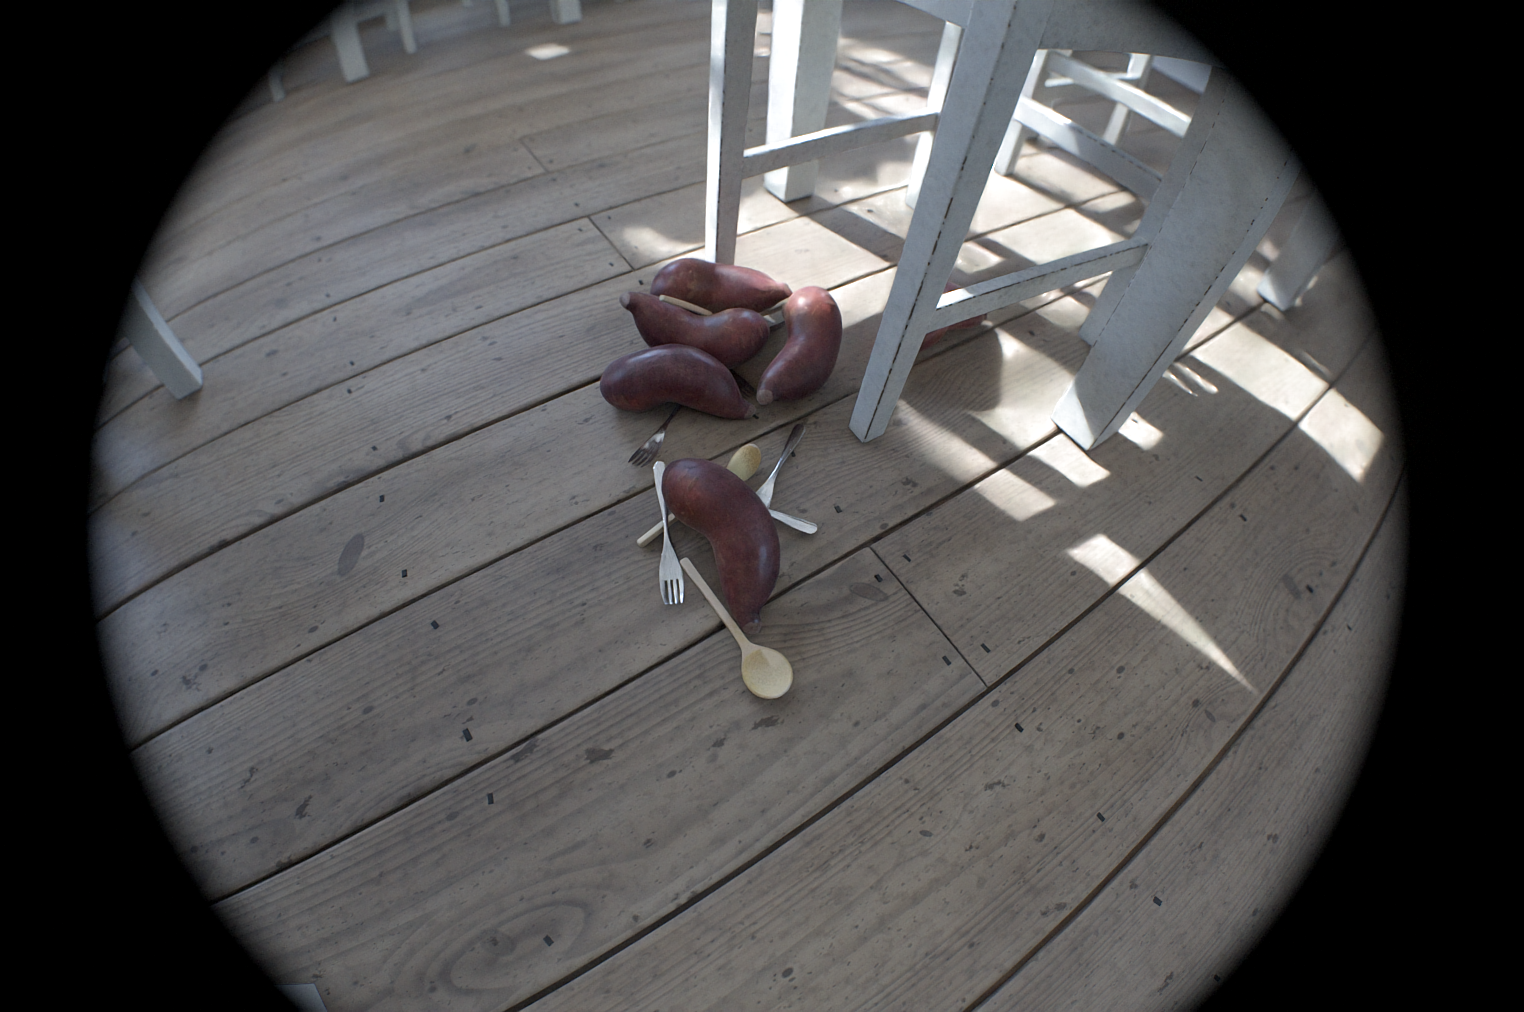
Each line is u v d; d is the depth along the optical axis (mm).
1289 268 780
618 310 746
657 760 454
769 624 520
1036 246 871
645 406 614
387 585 527
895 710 481
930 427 653
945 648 512
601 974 374
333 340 708
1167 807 441
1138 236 617
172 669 468
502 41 1364
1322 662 508
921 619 526
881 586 543
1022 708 485
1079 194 981
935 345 730
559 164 963
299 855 400
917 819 437
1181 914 393
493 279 778
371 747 448
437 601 521
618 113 1091
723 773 451
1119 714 482
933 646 513
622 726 468
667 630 514
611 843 420
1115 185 1016
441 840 414
